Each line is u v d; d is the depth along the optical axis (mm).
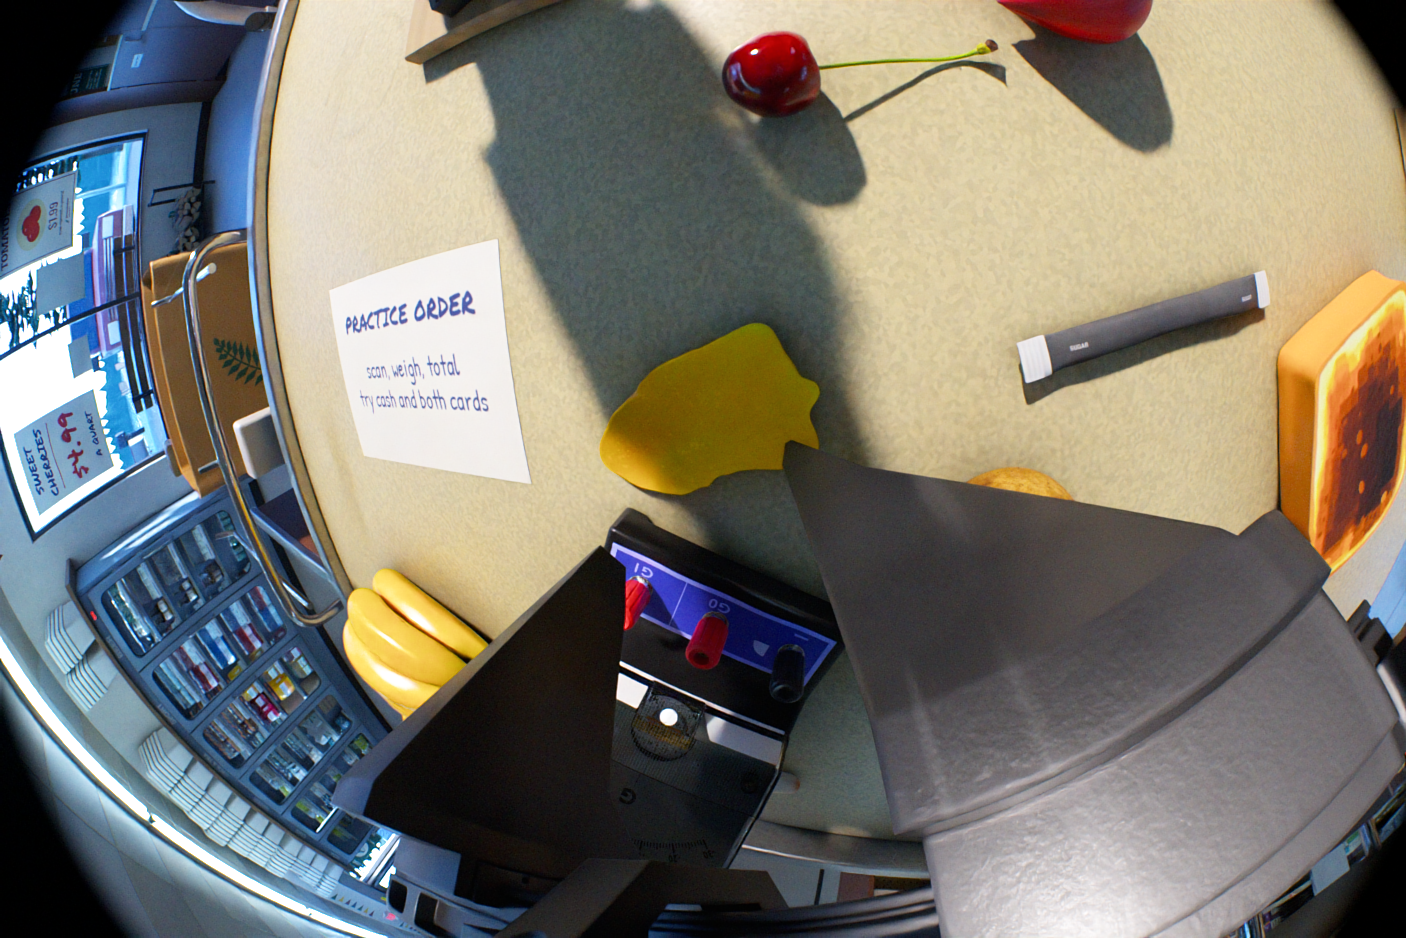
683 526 162
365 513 231
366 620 187
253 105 923
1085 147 75
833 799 228
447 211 131
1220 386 86
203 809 1126
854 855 237
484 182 123
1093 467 113
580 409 152
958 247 100
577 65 99
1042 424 113
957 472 127
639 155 110
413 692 190
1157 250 80
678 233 118
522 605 214
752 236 114
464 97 109
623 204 118
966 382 115
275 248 164
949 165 91
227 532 313
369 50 101
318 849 2280
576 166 115
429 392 169
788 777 216
